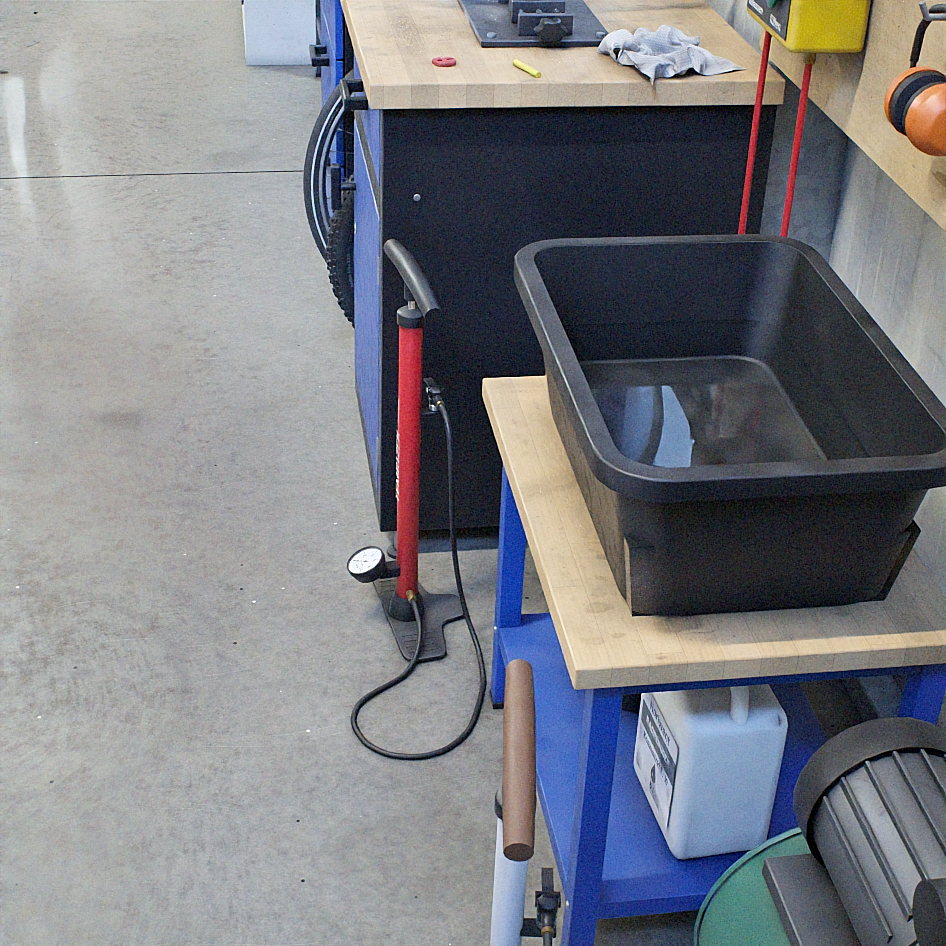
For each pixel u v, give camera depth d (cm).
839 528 169.5
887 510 168.7
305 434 317.3
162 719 241.7
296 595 270.5
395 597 263.1
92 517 288.8
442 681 252.1
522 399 217.3
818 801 153.6
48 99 489.0
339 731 240.9
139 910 208.5
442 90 234.5
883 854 143.2
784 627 174.6
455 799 229.0
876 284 249.0
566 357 180.6
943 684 180.4
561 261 209.1
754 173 251.4
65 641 257.2
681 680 170.0
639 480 159.0
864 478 161.8
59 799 225.8
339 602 269.2
